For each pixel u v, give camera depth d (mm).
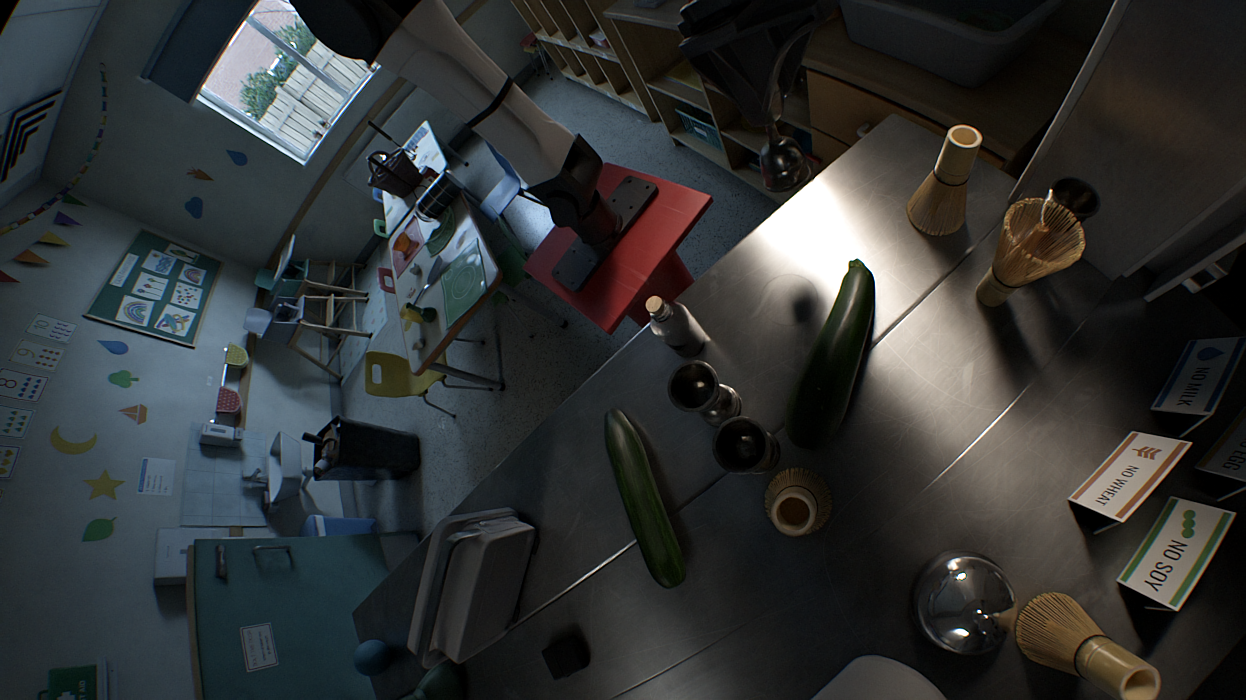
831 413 277
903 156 350
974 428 265
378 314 2636
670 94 1323
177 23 1009
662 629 322
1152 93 121
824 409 277
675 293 601
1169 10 84
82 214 1113
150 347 1349
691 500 349
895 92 540
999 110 452
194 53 1186
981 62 419
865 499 287
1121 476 188
